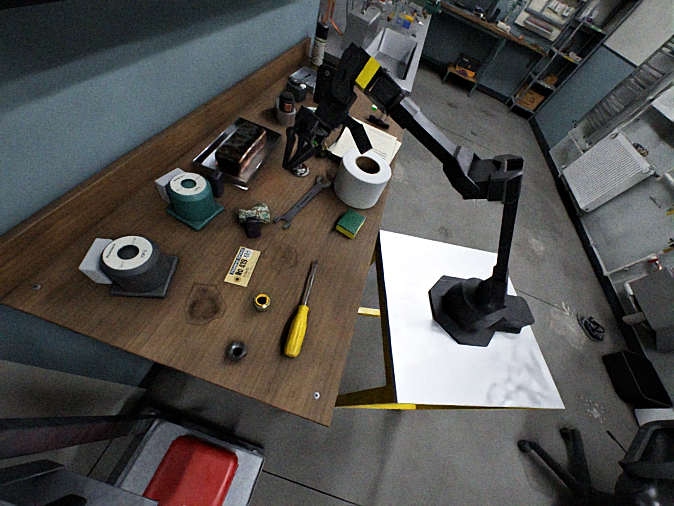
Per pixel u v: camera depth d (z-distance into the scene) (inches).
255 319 19.51
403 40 78.11
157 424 31.36
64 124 15.95
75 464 35.36
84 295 17.20
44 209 16.52
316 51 45.20
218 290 19.93
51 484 15.51
